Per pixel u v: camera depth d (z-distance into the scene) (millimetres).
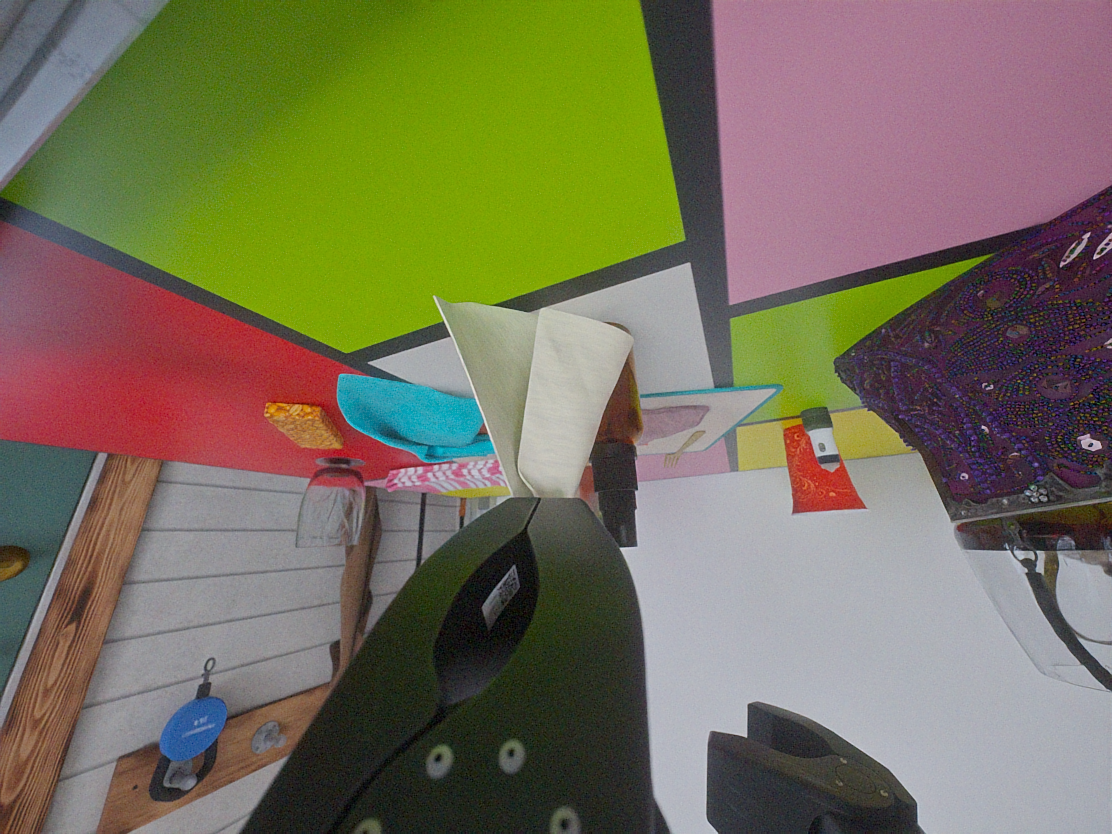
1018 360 185
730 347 275
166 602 905
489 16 97
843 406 421
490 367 184
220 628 985
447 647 89
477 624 104
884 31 103
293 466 581
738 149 133
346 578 1235
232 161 129
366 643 84
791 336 263
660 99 117
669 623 800
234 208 146
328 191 141
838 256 188
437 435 378
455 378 304
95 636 787
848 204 158
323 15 95
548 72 109
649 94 115
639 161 136
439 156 131
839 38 104
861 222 168
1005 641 600
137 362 256
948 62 111
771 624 728
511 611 120
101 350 239
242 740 966
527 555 125
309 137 123
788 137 130
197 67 104
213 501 1022
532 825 55
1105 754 530
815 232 172
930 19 101
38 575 752
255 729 994
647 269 191
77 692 754
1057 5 100
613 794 57
